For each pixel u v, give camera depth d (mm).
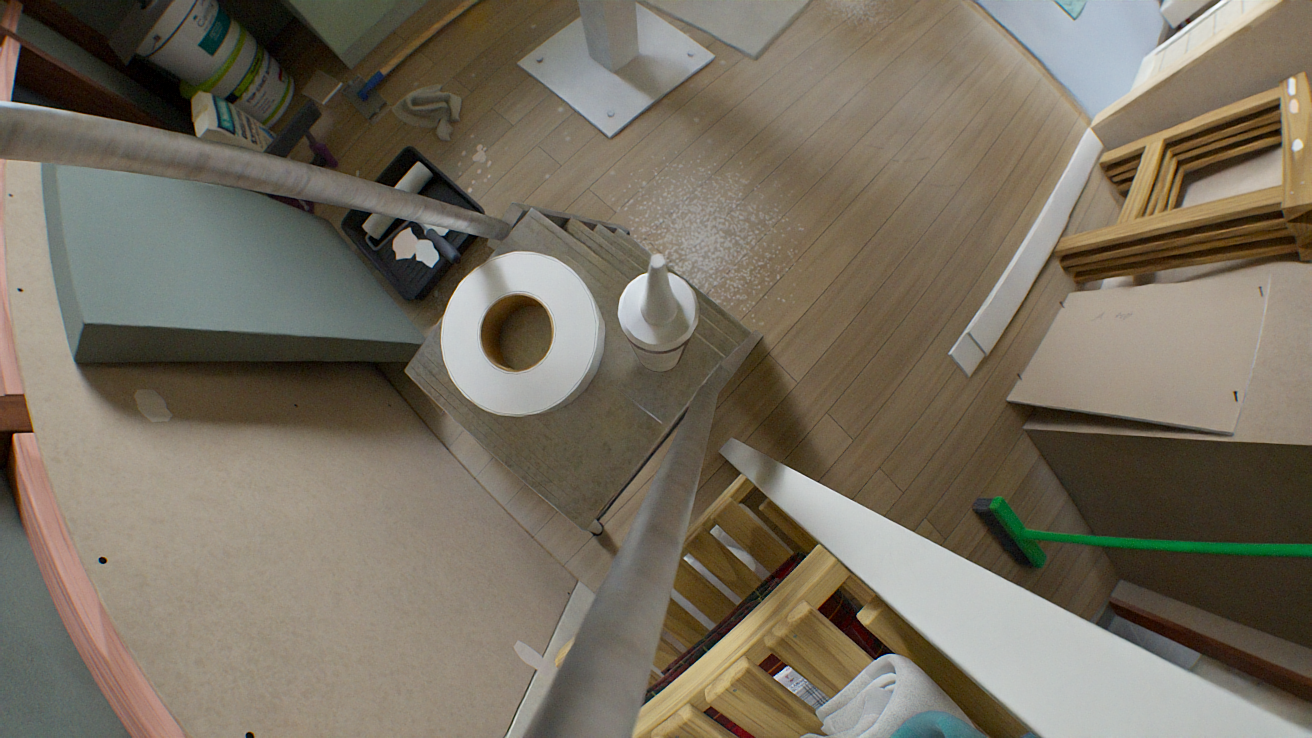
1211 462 468
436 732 371
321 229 917
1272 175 461
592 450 469
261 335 513
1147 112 813
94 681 147
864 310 1010
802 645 274
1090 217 1025
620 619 112
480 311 422
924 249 1017
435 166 963
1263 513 380
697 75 1040
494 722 446
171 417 360
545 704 84
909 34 1051
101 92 492
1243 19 373
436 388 472
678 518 181
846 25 1051
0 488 143
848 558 283
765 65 1042
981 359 998
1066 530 981
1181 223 596
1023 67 1050
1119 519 827
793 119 1034
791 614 287
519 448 469
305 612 362
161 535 266
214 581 290
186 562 274
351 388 813
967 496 988
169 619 222
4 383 164
